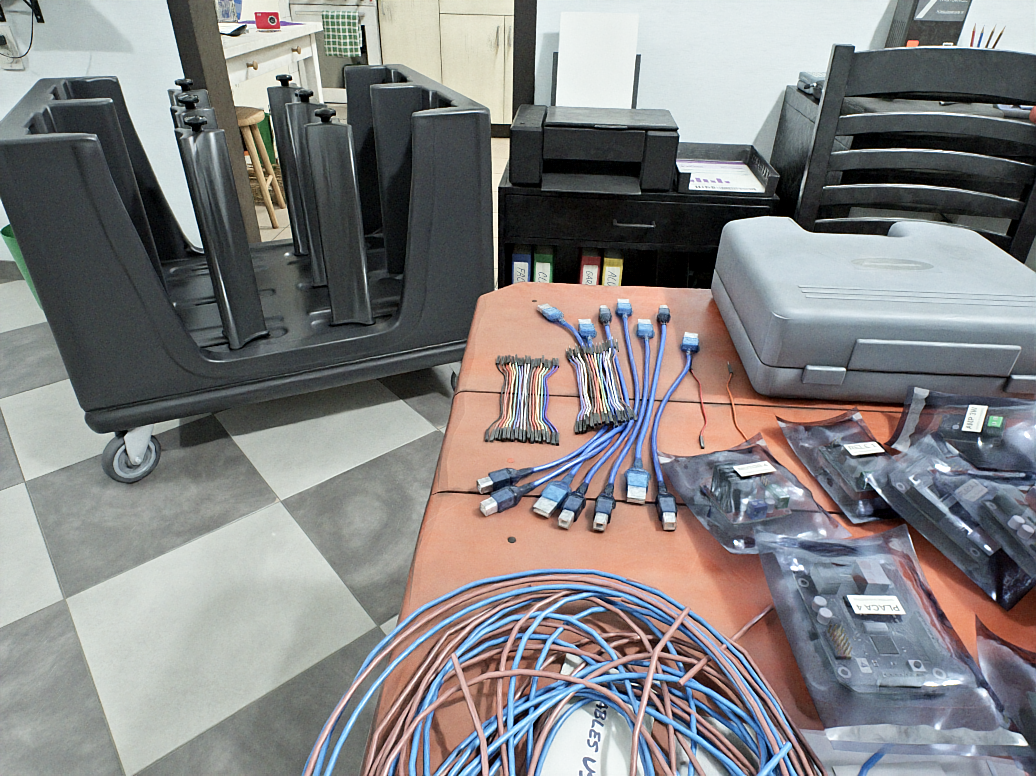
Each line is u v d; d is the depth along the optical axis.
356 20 4.020
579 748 0.313
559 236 1.791
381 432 1.732
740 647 0.350
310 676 1.150
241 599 1.282
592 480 0.474
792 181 1.782
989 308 0.525
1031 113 1.481
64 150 1.163
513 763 0.293
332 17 4.020
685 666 0.351
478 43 4.123
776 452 0.504
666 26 1.844
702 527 0.437
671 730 0.308
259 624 1.236
